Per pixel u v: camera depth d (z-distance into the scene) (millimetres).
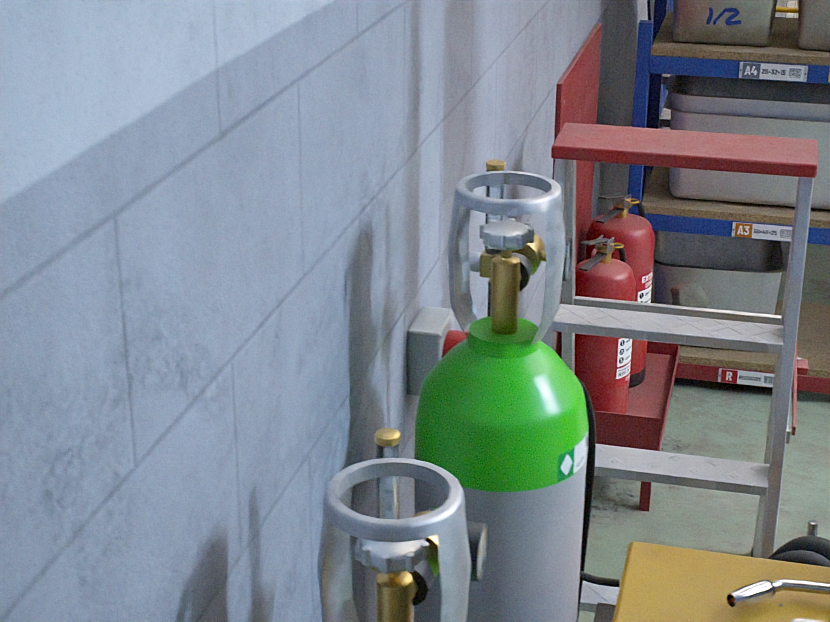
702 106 3671
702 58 3584
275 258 1336
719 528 3267
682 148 2472
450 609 1191
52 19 878
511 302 1608
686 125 3701
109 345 1004
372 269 1684
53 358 924
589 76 3443
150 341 1073
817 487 3440
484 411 1585
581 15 3282
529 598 1664
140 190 1029
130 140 1004
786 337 2467
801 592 1801
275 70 1285
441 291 2078
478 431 1585
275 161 1309
